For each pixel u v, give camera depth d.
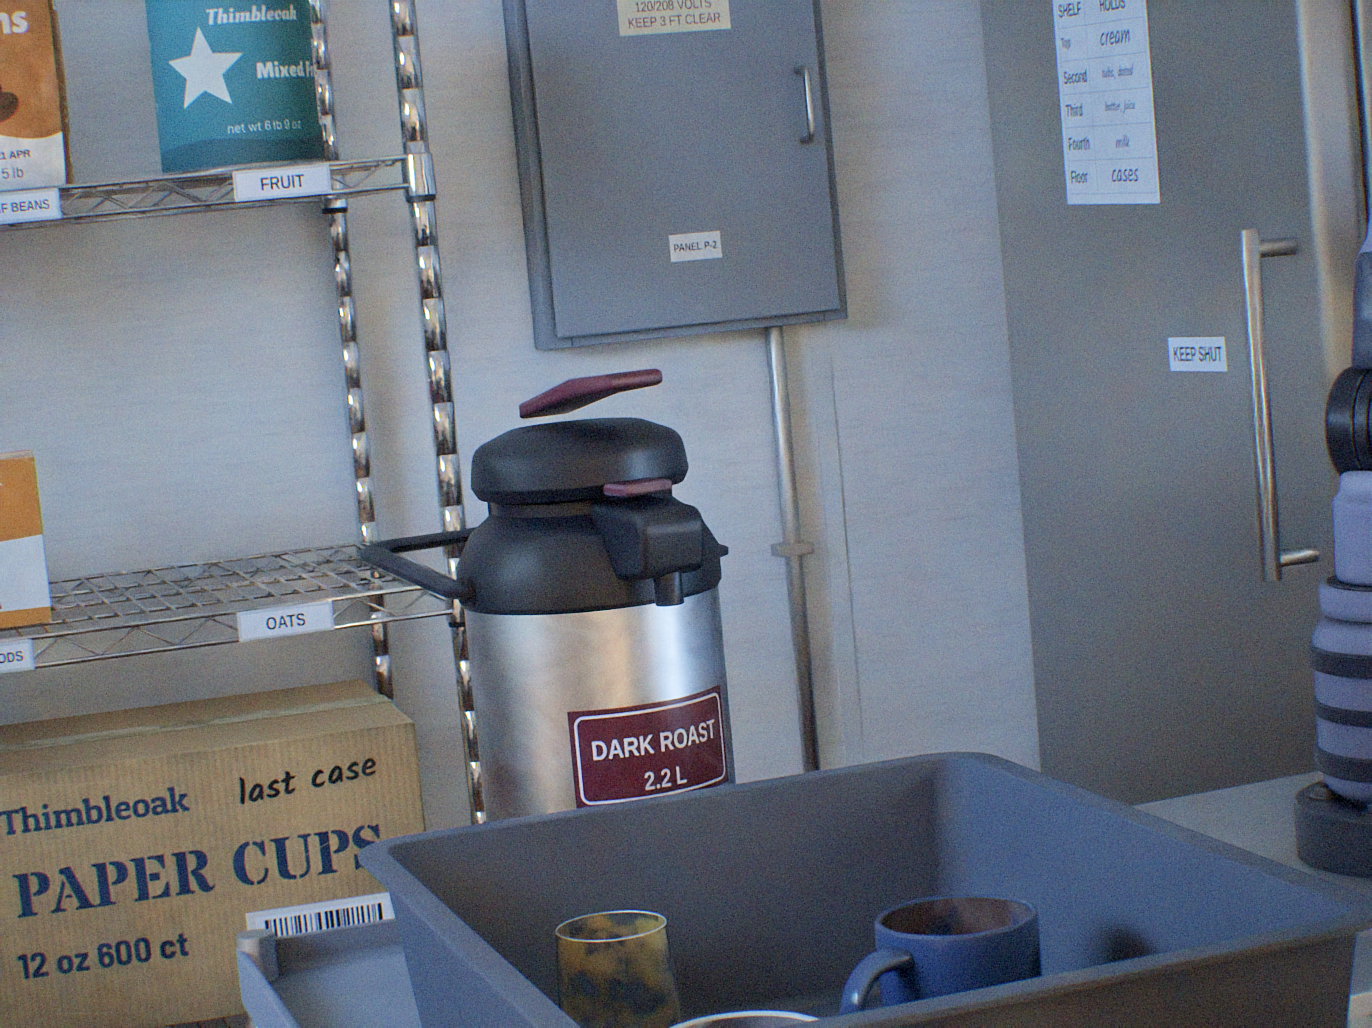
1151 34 2.818
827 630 3.252
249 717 2.785
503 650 1.622
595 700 1.605
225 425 3.014
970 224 3.265
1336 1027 1.194
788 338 3.206
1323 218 2.564
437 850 1.512
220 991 2.658
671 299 3.096
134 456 2.986
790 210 3.130
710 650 1.644
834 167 3.153
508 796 1.639
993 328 3.285
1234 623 2.810
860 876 1.585
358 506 3.025
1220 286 2.751
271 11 2.594
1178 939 1.353
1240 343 2.727
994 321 3.285
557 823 1.533
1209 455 2.817
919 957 1.338
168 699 3.020
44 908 2.604
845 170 3.210
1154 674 2.995
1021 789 1.525
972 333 3.277
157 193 2.969
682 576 1.618
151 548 3.000
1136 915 1.396
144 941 2.633
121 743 2.702
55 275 2.943
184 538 3.010
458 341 3.086
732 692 3.222
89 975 2.621
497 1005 1.270
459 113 3.064
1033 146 3.117
